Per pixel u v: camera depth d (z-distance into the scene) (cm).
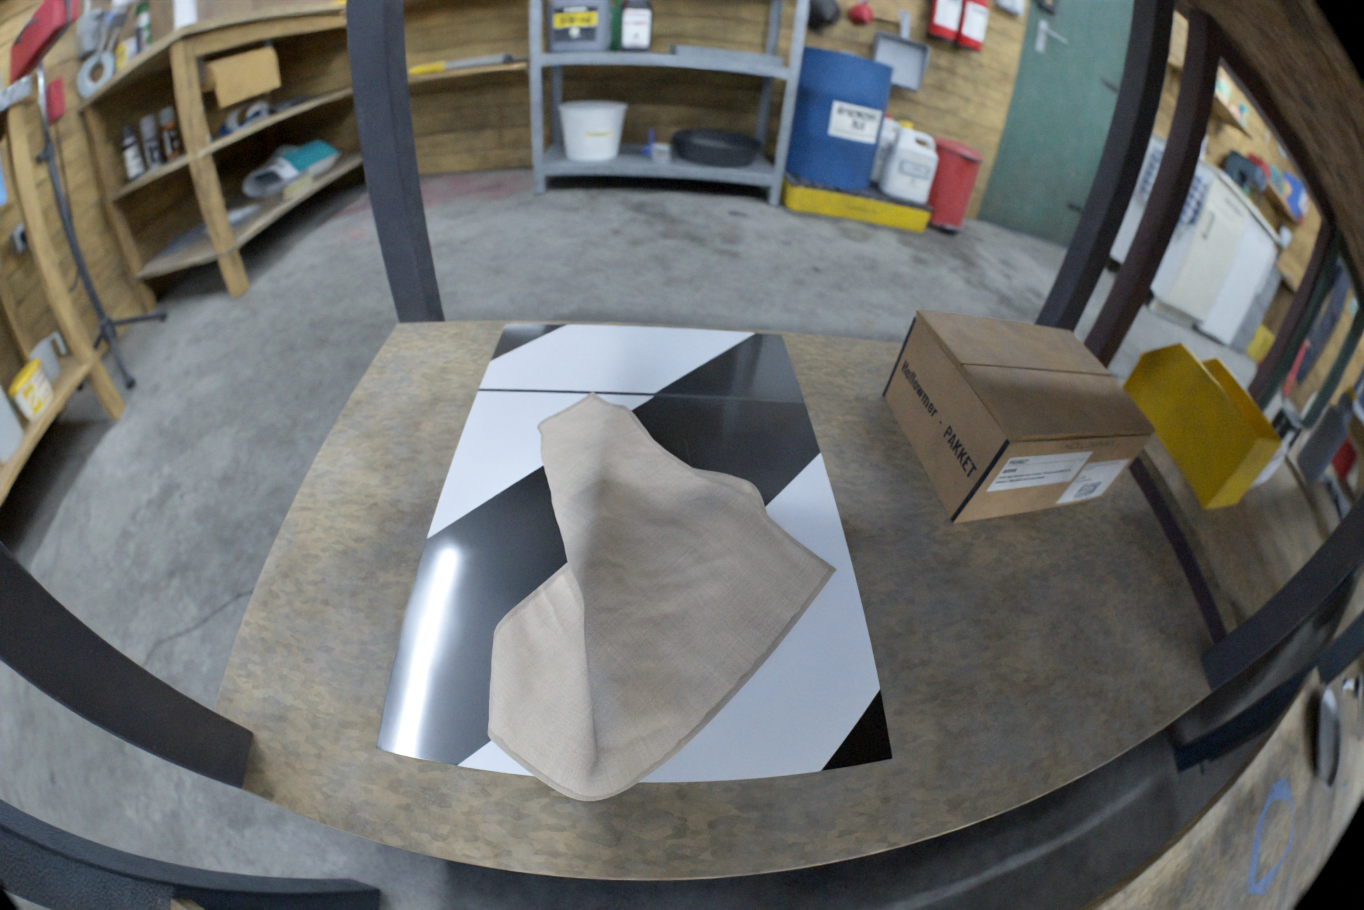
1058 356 34.9
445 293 105.4
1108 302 47.2
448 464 35.0
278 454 68.4
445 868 32.9
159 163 86.5
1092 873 26.2
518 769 20.7
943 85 149.7
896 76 145.6
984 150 167.6
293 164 132.7
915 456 38.3
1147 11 17.5
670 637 25.5
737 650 26.0
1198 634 23.7
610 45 134.8
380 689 22.9
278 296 106.9
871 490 35.4
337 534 29.8
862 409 42.1
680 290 109.4
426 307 47.5
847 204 155.3
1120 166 31.7
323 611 25.7
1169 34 17.5
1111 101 130.6
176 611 45.7
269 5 107.2
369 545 29.5
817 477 35.7
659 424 38.7
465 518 31.4
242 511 59.6
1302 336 38.1
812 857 18.0
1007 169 172.0
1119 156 31.4
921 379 37.3
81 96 44.0
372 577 27.9
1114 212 35.6
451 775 20.2
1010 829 34.4
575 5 112.9
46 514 48.3
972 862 32.5
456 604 27.0
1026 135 157.6
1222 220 108.6
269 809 32.1
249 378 82.1
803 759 21.7
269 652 22.9
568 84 160.0
